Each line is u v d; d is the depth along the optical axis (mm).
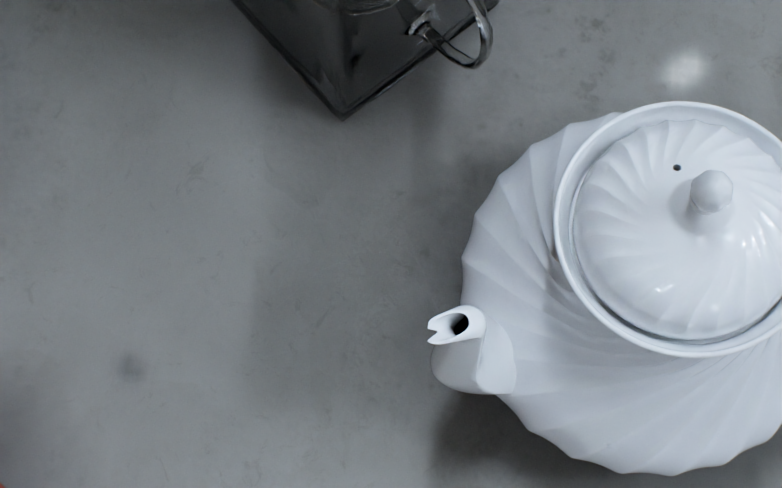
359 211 633
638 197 477
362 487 594
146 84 652
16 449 599
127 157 641
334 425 603
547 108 649
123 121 646
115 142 643
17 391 607
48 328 616
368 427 602
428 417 604
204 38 660
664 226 470
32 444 600
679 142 485
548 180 550
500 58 657
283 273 624
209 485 595
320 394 607
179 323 617
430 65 656
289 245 628
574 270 491
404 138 644
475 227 569
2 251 627
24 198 635
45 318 617
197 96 650
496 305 546
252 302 620
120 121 646
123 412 604
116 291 621
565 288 512
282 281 623
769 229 475
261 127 646
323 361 611
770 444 601
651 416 525
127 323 617
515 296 538
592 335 511
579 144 560
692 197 454
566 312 519
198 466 597
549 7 665
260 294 621
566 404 534
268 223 631
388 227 631
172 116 647
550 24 662
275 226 631
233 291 621
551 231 527
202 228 630
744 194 475
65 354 612
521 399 544
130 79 653
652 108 505
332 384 608
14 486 594
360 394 607
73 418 603
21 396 606
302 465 597
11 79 653
